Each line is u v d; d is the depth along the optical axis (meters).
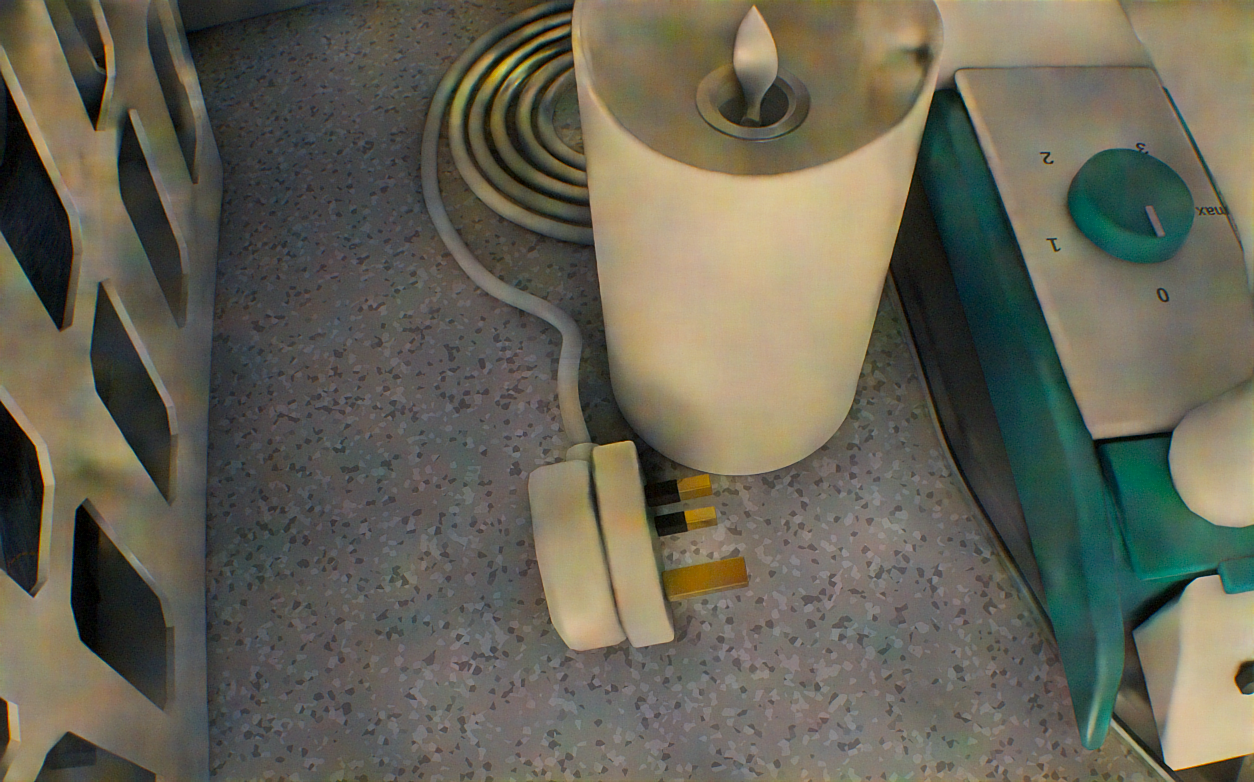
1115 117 0.305
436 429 0.340
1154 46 0.228
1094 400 0.266
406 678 0.309
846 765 0.297
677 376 0.284
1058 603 0.280
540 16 0.411
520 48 0.399
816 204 0.215
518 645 0.312
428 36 0.412
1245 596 0.252
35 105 0.186
